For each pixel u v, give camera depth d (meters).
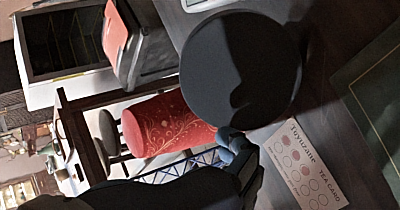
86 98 1.703
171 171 2.457
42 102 2.017
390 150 0.195
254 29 0.242
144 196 0.150
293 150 0.298
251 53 0.248
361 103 0.207
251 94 0.260
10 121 3.450
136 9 1.352
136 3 1.374
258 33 0.243
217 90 0.258
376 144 0.203
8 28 2.971
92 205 0.138
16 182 5.492
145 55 1.454
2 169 5.730
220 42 0.245
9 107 3.165
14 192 5.636
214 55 0.248
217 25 0.240
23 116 3.510
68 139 1.506
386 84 0.189
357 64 0.203
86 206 0.135
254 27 0.241
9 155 5.911
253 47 0.247
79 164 1.511
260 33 0.243
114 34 1.409
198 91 0.258
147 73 1.606
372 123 0.203
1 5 2.644
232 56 0.249
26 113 3.477
